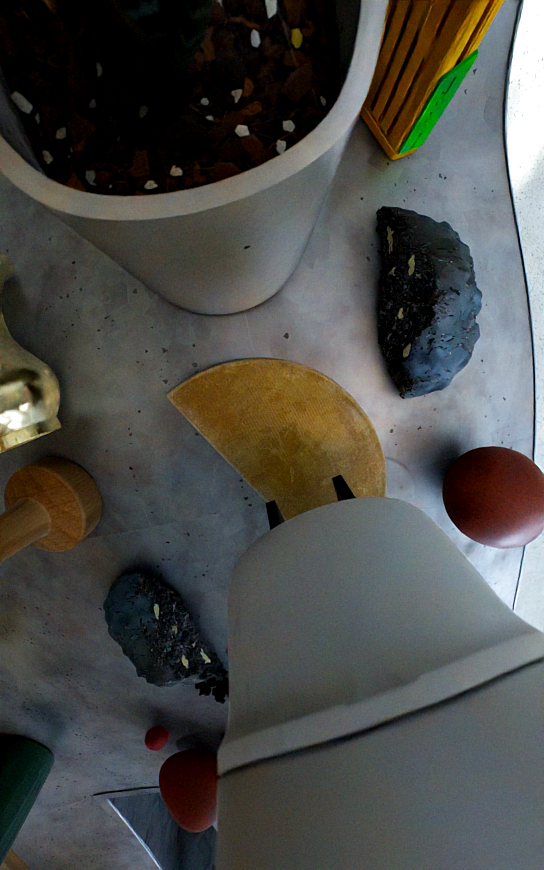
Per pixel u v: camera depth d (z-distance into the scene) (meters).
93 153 0.052
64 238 0.125
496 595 0.052
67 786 0.245
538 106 0.814
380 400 0.156
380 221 0.125
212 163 0.057
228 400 0.121
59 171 0.054
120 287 0.134
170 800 0.180
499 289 0.144
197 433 0.155
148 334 0.141
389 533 0.064
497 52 0.113
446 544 0.064
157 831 0.307
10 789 0.194
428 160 0.125
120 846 0.284
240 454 0.127
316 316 0.144
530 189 0.884
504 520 0.118
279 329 0.144
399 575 0.054
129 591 0.152
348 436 0.130
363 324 0.146
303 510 0.136
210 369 0.118
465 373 0.155
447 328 0.112
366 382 0.154
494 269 0.141
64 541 0.139
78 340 0.139
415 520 0.070
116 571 0.173
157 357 0.144
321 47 0.050
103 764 0.237
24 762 0.207
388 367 0.152
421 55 0.081
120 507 0.162
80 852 0.280
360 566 0.058
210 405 0.121
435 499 0.174
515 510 0.115
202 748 0.231
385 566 0.056
